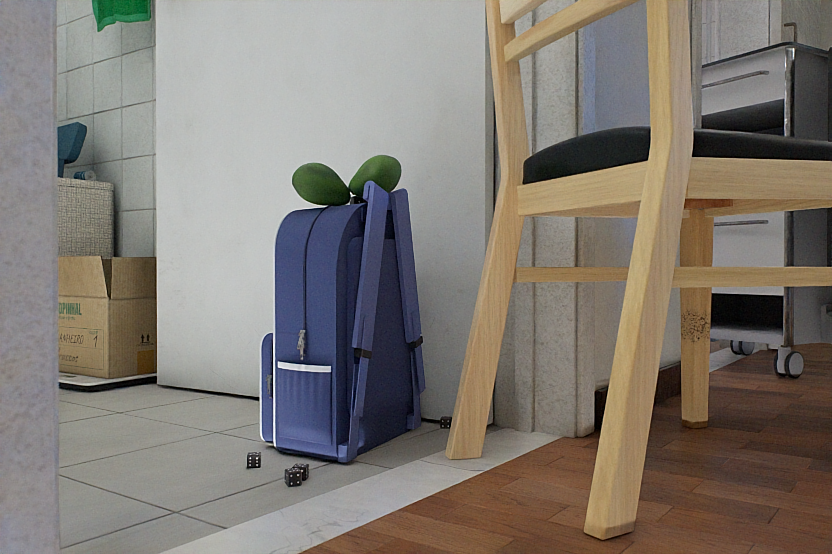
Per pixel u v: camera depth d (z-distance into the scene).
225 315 1.660
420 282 1.382
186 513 0.872
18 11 0.490
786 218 1.897
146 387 1.789
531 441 1.228
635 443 0.804
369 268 1.122
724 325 2.249
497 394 1.344
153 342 1.864
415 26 1.383
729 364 2.215
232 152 1.643
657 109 0.832
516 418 1.309
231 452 1.158
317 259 1.094
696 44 1.806
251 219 1.614
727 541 0.781
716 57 2.784
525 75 1.293
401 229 1.227
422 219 1.379
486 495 0.940
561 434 1.270
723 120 2.220
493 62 1.152
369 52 1.440
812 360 2.312
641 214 0.832
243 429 1.324
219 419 1.412
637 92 1.504
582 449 1.178
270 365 1.165
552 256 1.277
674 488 0.969
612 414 0.806
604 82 1.359
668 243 0.823
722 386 1.804
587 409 1.272
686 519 0.850
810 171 0.904
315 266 1.095
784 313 1.902
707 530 0.814
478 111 1.314
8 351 0.486
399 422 1.274
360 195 1.177
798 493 0.948
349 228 1.110
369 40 1.440
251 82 1.610
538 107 1.290
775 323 2.330
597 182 0.959
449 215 1.348
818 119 1.968
